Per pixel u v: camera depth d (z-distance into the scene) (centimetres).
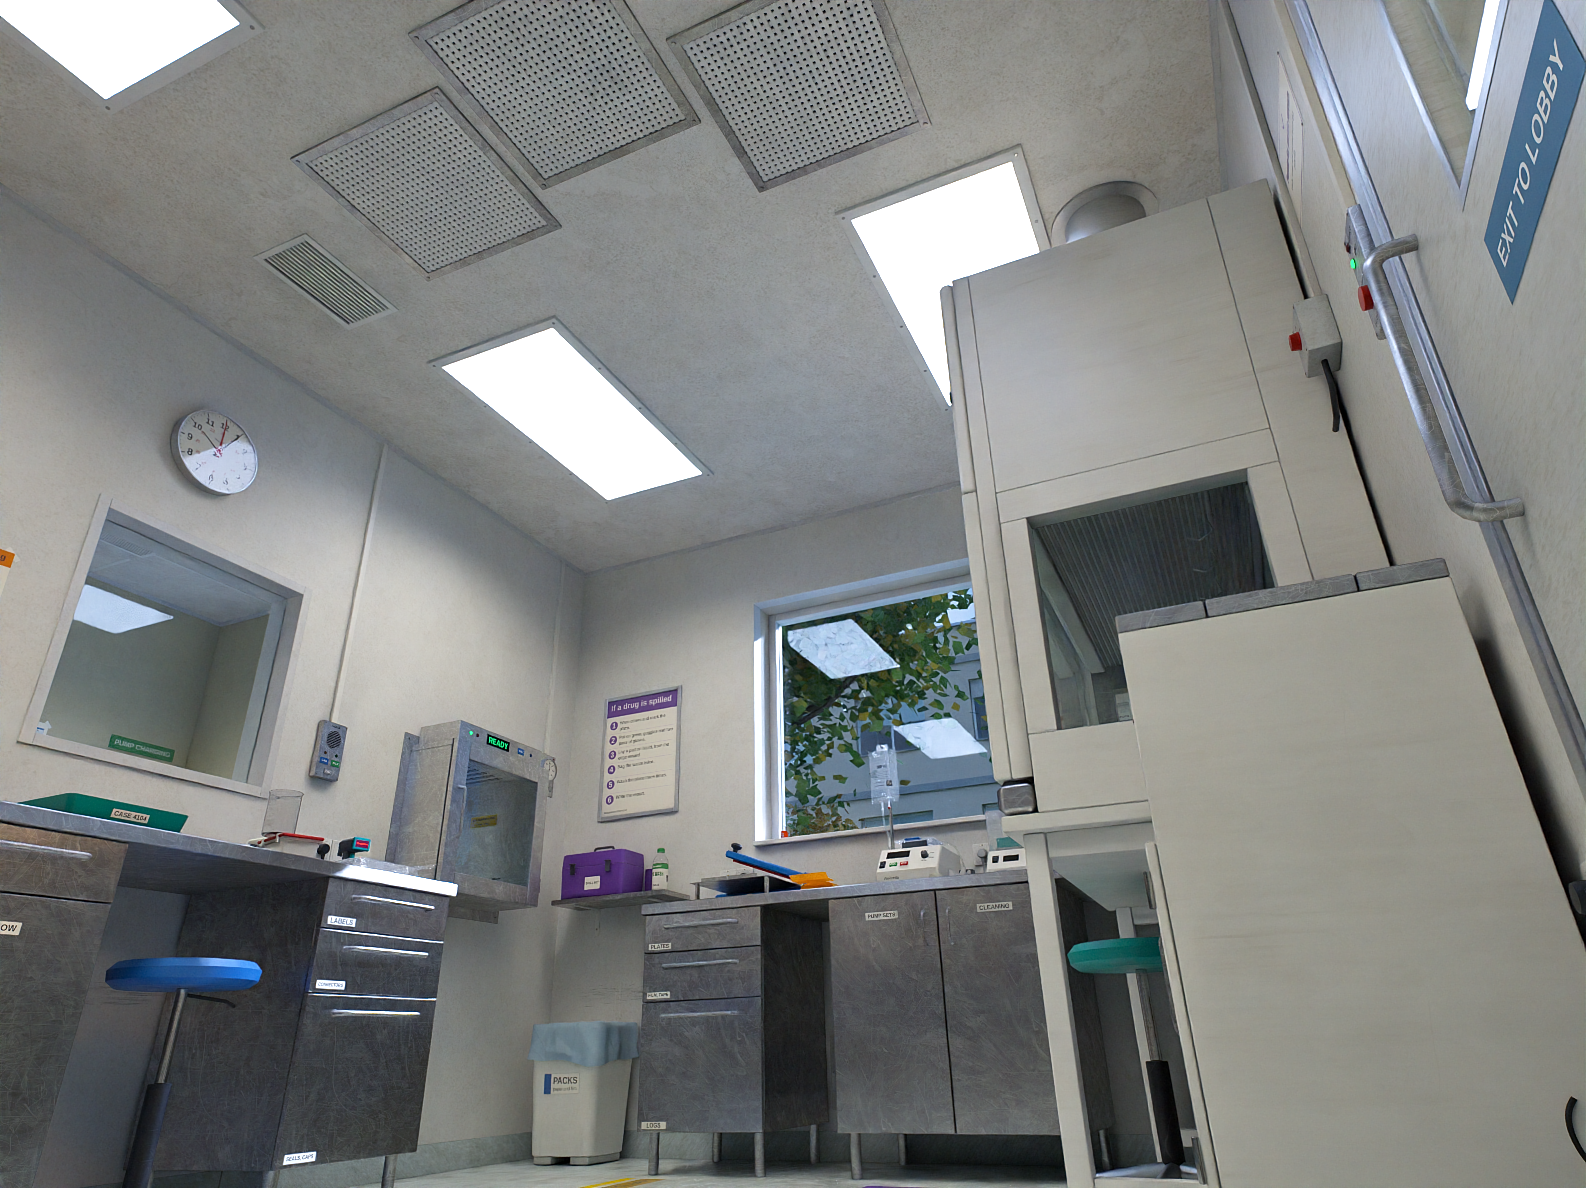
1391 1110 116.6
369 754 385.5
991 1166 347.8
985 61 270.6
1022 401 230.8
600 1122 392.5
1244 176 270.0
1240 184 281.0
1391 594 138.0
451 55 264.9
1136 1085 344.3
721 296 350.7
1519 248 97.4
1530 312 98.2
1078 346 230.2
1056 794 192.5
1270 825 133.1
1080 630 293.0
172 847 246.0
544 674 496.6
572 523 495.9
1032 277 243.5
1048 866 190.9
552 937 462.5
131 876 278.2
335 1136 273.0
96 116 281.3
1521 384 104.5
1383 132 134.1
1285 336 209.6
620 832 472.8
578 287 345.1
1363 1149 116.3
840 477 462.0
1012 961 320.0
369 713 389.6
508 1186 326.6
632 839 468.5
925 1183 305.3
